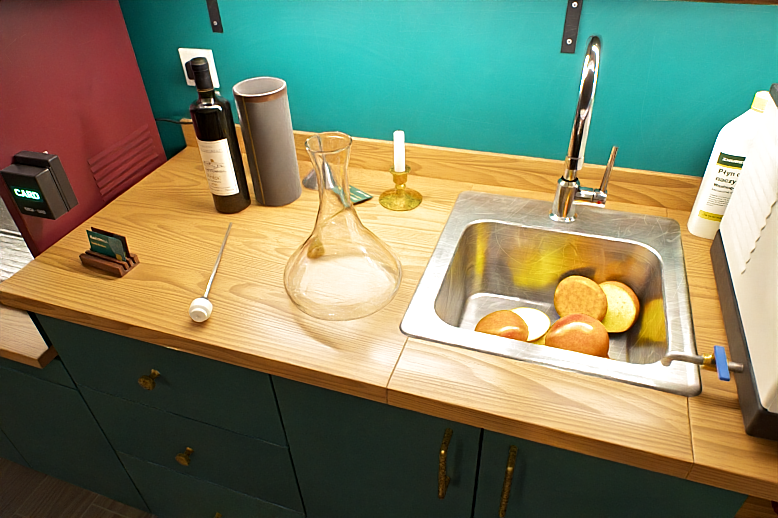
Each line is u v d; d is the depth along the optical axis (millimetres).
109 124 1155
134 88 1204
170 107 1334
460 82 1061
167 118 1357
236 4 1117
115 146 1179
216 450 1094
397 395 741
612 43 932
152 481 1313
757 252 703
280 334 828
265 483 1109
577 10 915
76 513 1574
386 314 854
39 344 1086
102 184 1162
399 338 811
